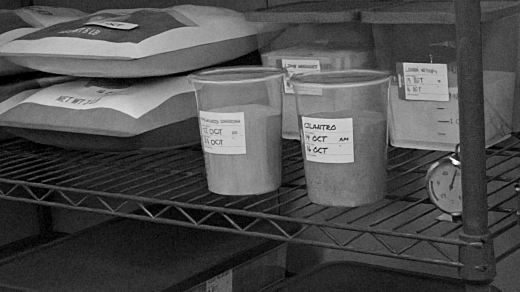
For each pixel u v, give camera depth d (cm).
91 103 161.6
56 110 163.1
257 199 199.4
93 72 160.8
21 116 166.4
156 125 156.1
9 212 228.0
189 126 162.6
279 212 197.3
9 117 167.8
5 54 166.2
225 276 170.7
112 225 191.0
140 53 153.3
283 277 185.0
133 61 153.1
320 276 177.9
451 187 119.1
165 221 137.9
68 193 228.4
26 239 219.6
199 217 192.7
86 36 161.0
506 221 171.1
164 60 157.8
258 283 179.0
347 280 175.2
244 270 175.4
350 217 188.0
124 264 168.8
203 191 206.7
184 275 160.5
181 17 167.6
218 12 176.1
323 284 174.0
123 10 180.5
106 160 220.6
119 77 162.9
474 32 110.9
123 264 168.8
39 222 227.5
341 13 156.9
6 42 176.0
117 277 162.8
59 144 164.8
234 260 169.1
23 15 186.5
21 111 166.9
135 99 159.2
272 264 181.7
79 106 162.3
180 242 178.5
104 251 176.1
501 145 169.9
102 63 156.9
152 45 155.8
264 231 181.8
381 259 185.5
